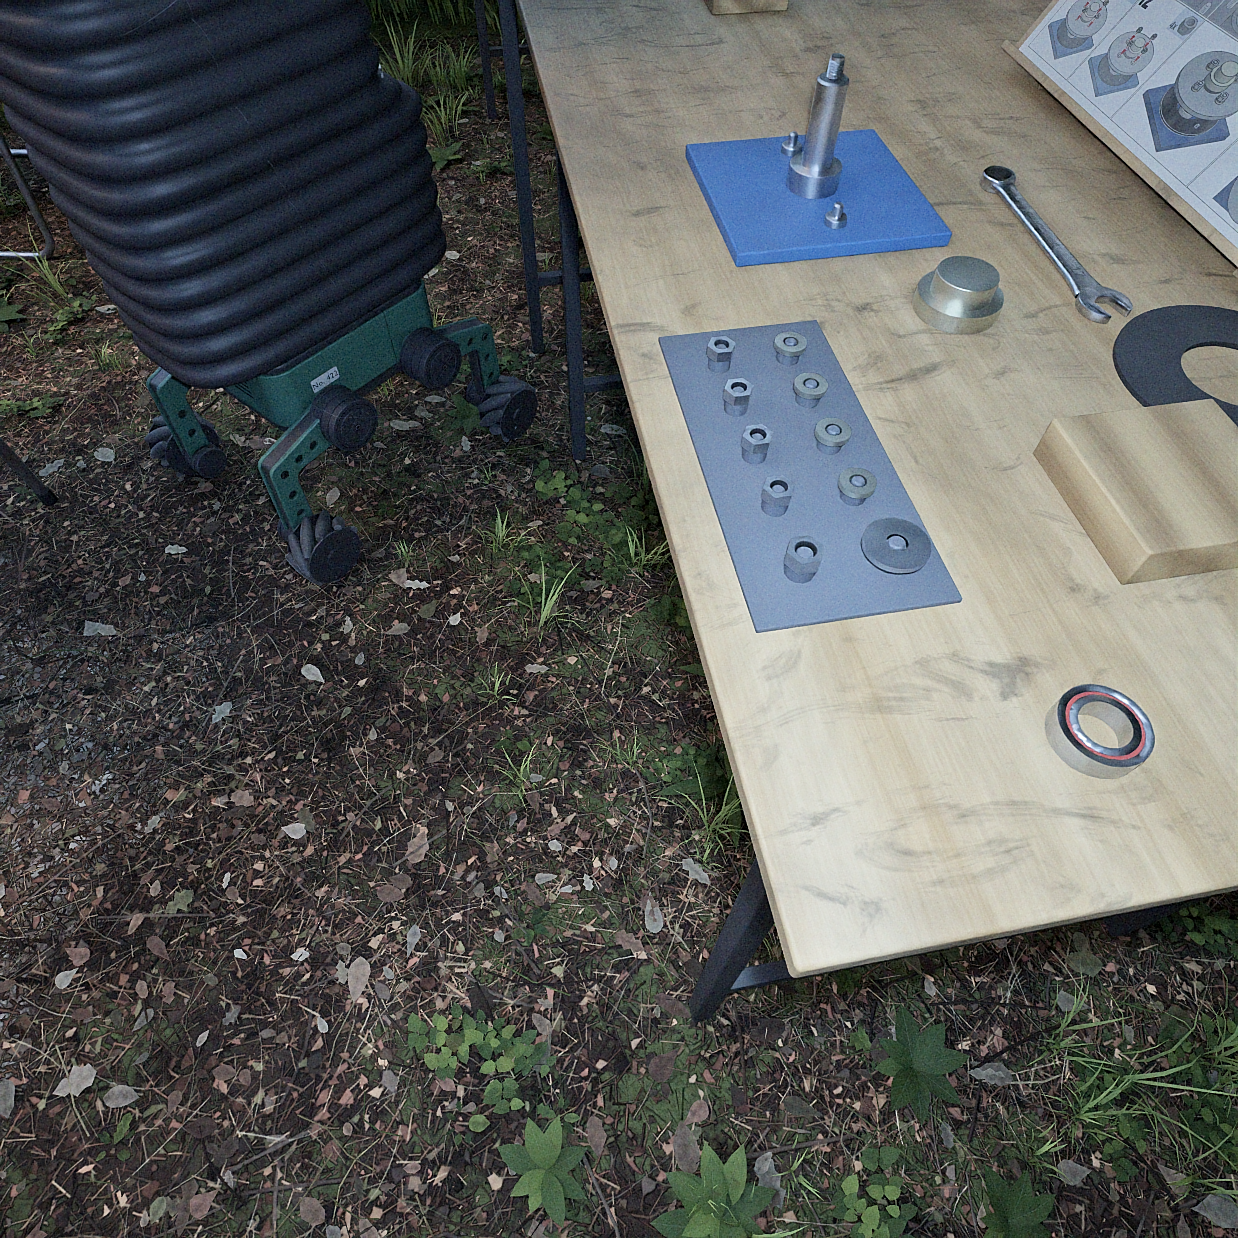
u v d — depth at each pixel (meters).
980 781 0.389
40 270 1.927
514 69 1.308
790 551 0.439
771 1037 1.003
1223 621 0.443
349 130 1.087
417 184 1.227
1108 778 0.389
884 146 0.722
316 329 1.213
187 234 0.998
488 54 2.247
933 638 0.436
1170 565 0.447
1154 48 0.701
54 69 0.822
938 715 0.409
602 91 0.808
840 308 0.604
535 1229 0.893
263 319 1.144
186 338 1.097
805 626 0.440
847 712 0.410
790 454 0.510
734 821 1.150
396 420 1.639
